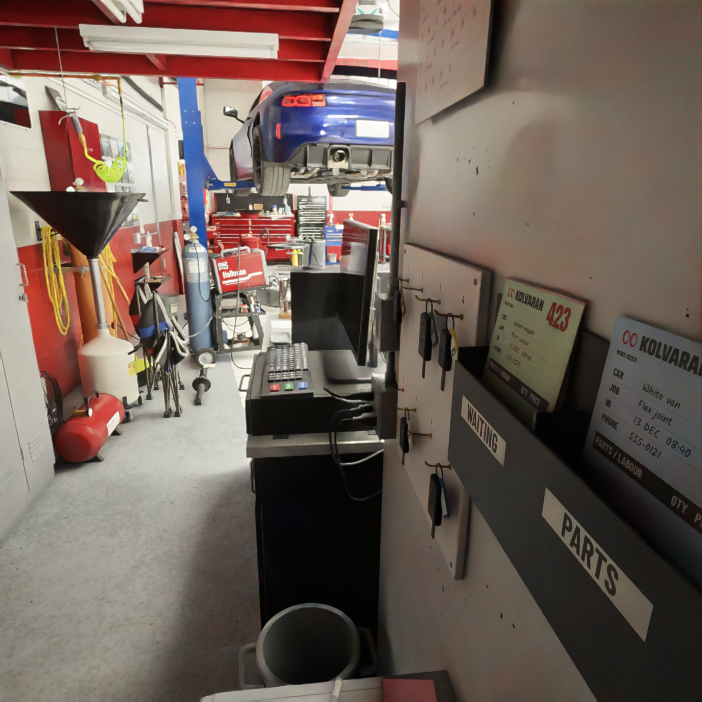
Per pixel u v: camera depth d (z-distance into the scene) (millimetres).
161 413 3578
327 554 1357
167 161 7372
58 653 1695
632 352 326
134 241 5656
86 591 1961
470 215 621
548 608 361
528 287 465
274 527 1312
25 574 2047
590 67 372
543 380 422
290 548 1337
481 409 478
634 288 330
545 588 365
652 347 308
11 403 2318
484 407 471
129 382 3428
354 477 1296
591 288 377
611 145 350
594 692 308
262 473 1261
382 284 1709
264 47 2533
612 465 339
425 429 797
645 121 317
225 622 1822
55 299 3561
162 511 2462
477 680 639
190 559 2137
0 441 2223
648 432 308
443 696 725
